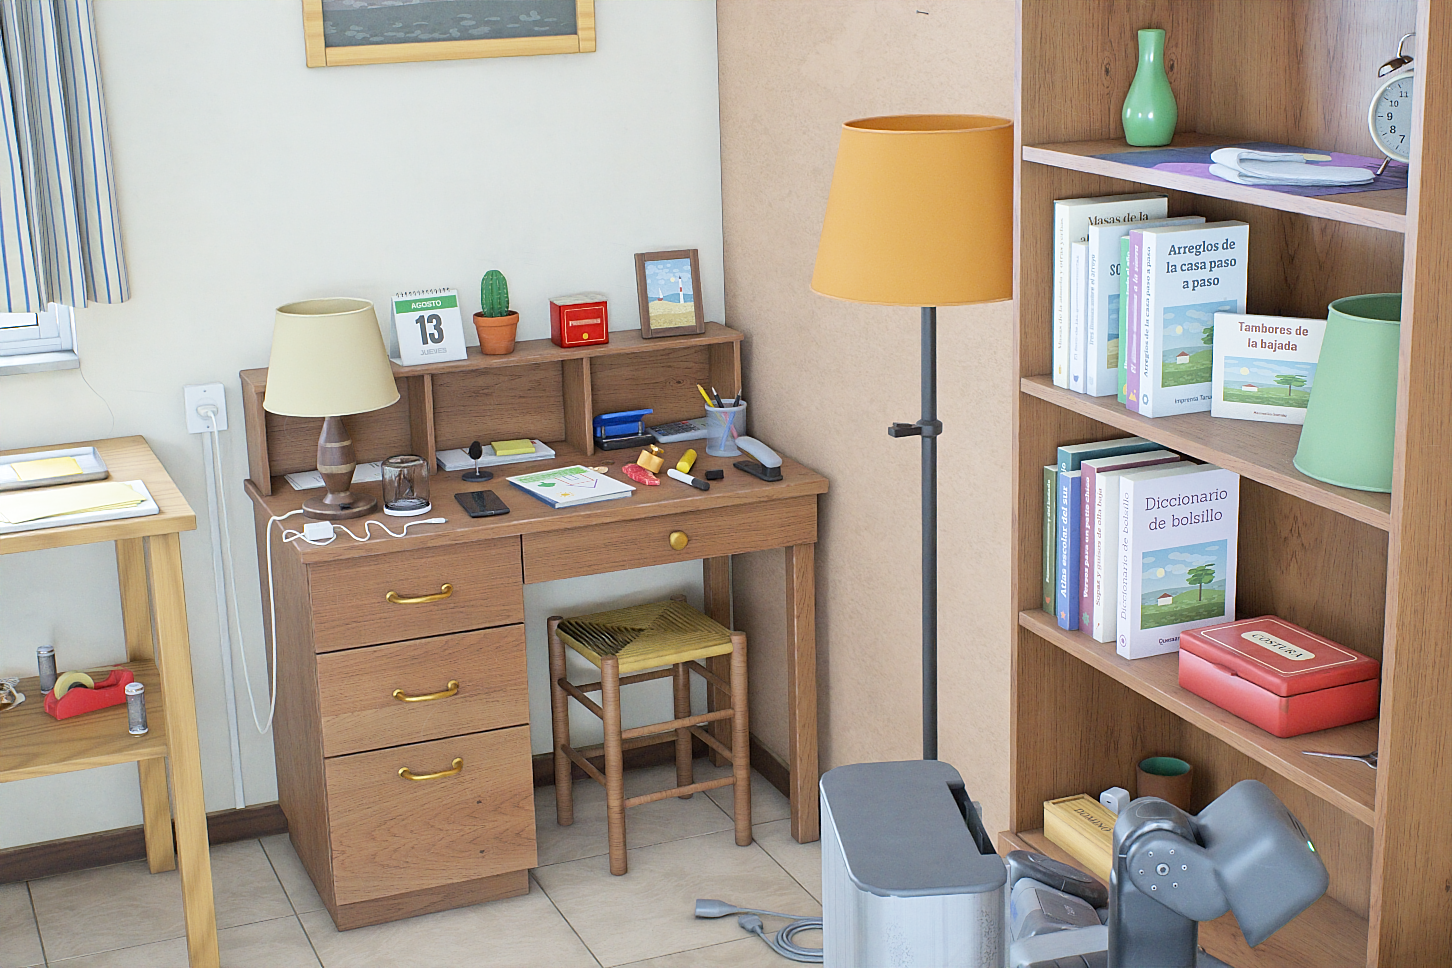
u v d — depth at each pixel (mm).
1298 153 2600
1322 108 2614
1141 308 2600
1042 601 2938
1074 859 2920
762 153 4270
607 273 4436
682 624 4295
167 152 4050
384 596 3850
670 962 3860
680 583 4660
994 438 3536
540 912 4065
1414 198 2089
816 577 4280
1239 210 2794
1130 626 2719
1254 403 2575
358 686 3870
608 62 4336
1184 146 2707
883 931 1361
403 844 3973
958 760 3799
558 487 4058
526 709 4005
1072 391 2756
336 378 3828
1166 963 1475
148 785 4226
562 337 4294
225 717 4341
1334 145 2602
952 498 3700
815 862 4243
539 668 4580
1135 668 2700
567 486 4063
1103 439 2916
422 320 4193
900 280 3001
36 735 3795
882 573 3995
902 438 3849
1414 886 2284
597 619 4333
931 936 1361
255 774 4393
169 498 3683
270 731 4384
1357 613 2671
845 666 4202
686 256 4384
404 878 3989
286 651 4100
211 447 4200
